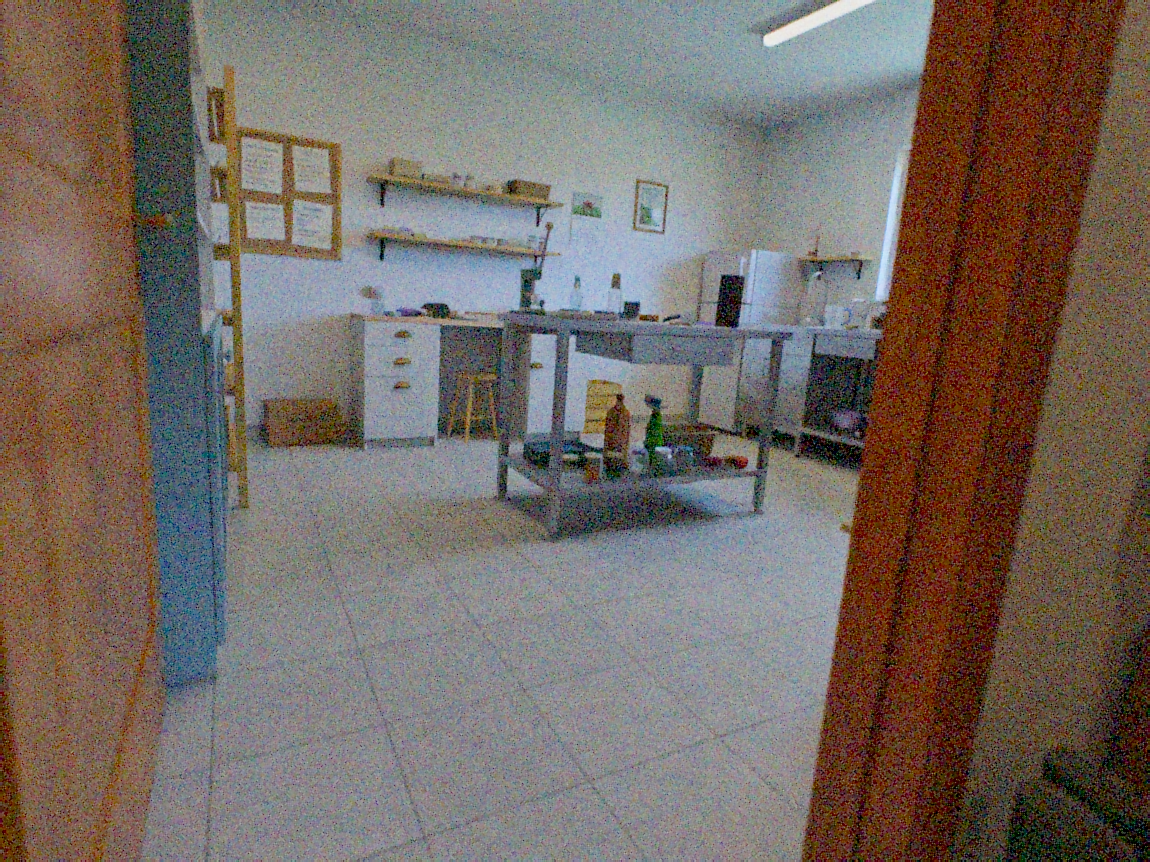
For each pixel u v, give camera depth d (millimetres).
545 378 4253
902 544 827
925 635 814
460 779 1234
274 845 1060
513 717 1430
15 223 526
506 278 4546
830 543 2711
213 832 1077
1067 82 665
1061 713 1000
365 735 1339
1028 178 694
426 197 4177
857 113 4613
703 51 3941
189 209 1298
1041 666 933
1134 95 753
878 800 883
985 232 735
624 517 2872
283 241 3823
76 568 695
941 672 800
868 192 4553
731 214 5381
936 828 839
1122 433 911
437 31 3908
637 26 3657
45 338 603
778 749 1382
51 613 610
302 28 3669
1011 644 875
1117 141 755
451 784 1220
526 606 1961
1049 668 947
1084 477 881
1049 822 817
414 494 3003
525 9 3540
